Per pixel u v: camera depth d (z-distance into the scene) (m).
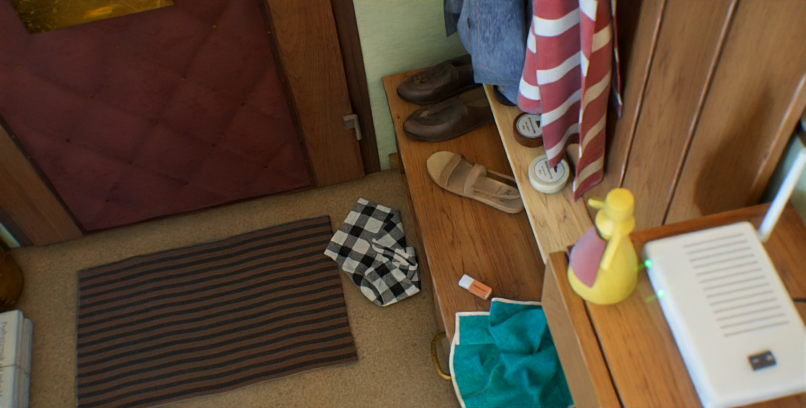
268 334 2.140
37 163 2.070
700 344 0.763
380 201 2.335
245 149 2.155
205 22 1.802
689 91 0.989
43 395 2.114
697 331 0.770
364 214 2.308
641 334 0.809
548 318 0.938
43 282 2.300
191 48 1.845
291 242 2.284
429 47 2.025
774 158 0.842
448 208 1.766
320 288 2.197
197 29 1.807
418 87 1.911
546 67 1.201
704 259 0.809
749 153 0.873
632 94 1.184
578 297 0.840
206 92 1.969
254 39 1.861
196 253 2.293
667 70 1.042
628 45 1.159
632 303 0.827
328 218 2.313
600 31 1.091
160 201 2.267
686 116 1.013
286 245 2.281
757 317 0.771
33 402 2.106
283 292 2.203
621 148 1.282
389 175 2.381
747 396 0.736
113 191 2.210
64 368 2.150
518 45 1.347
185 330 2.170
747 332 0.765
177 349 2.142
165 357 2.133
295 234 2.295
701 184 1.011
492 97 1.719
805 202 0.845
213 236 2.327
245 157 2.188
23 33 1.730
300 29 1.875
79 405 2.082
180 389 2.078
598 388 0.787
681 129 1.037
